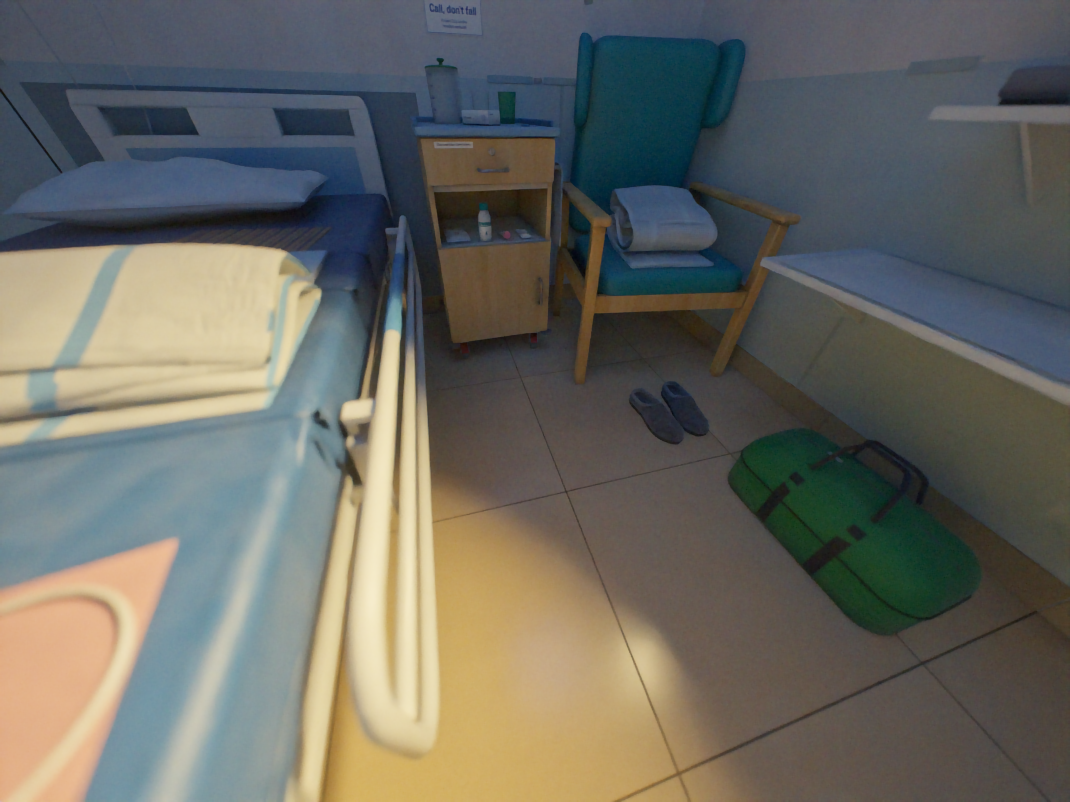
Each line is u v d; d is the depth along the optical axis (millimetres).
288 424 363
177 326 400
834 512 789
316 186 1119
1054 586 773
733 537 939
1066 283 701
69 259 418
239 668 218
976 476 871
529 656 727
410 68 1315
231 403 383
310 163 1293
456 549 902
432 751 617
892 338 993
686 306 1270
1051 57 677
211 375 386
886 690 692
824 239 1126
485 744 625
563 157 1638
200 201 895
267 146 1234
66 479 304
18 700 191
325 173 1323
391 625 767
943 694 689
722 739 635
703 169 1567
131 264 423
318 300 585
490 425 1259
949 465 917
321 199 1247
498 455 1150
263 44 1184
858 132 994
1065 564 758
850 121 1008
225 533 268
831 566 796
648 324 1879
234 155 1225
